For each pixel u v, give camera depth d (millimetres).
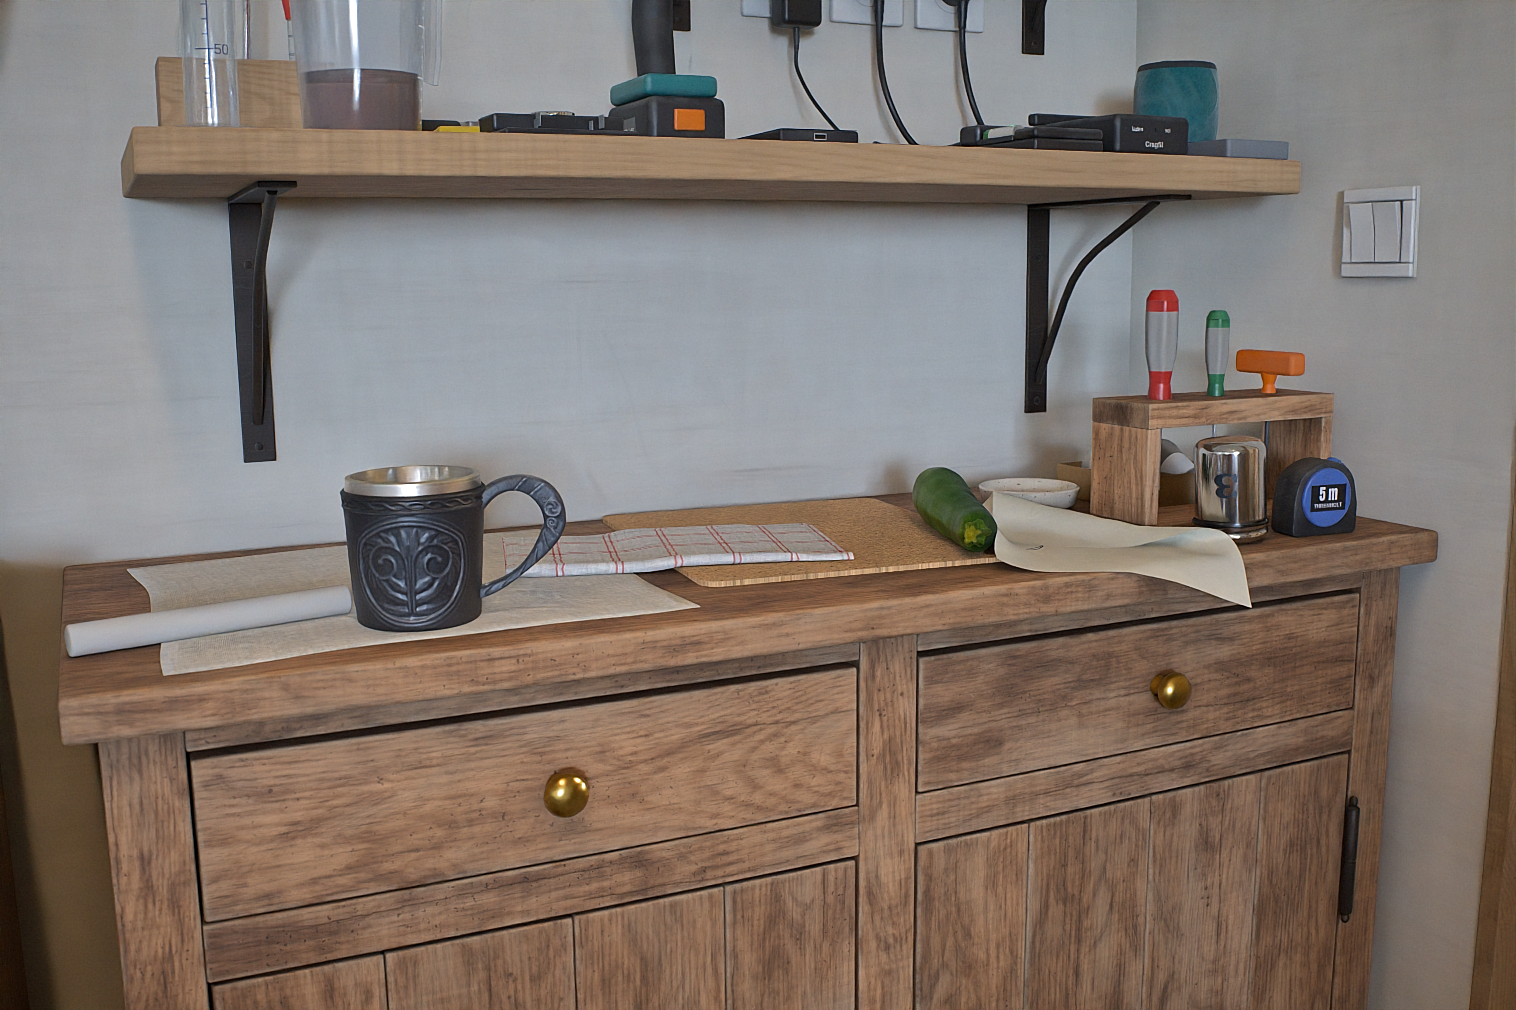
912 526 1320
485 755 958
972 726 1125
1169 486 1421
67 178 1177
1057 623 1147
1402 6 1284
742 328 1458
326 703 883
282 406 1278
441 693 913
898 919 1121
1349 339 1375
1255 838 1277
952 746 1120
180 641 943
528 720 967
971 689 1120
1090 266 1631
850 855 1094
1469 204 1240
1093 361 1651
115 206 1196
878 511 1404
